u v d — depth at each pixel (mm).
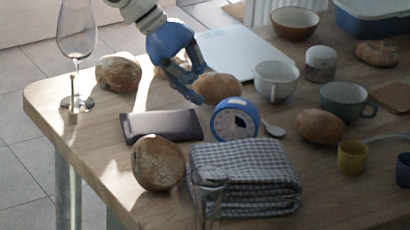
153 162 1844
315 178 1898
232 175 1783
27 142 3672
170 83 1998
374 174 1906
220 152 1863
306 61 2193
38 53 4236
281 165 1818
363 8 2343
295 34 2322
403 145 1986
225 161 1838
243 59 2247
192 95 1988
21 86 4010
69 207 2289
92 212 3319
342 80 2073
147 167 1836
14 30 4240
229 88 2081
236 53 2271
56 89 2187
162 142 1869
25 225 3267
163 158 1855
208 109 2108
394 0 2375
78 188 2274
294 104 2119
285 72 2148
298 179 1791
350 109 2006
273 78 2162
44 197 3392
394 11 2323
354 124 2051
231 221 1793
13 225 3268
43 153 3611
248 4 3571
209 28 4399
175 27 1935
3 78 4065
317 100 2131
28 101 2149
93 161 1956
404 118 2067
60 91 2179
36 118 2125
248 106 1954
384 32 2345
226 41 2319
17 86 4010
